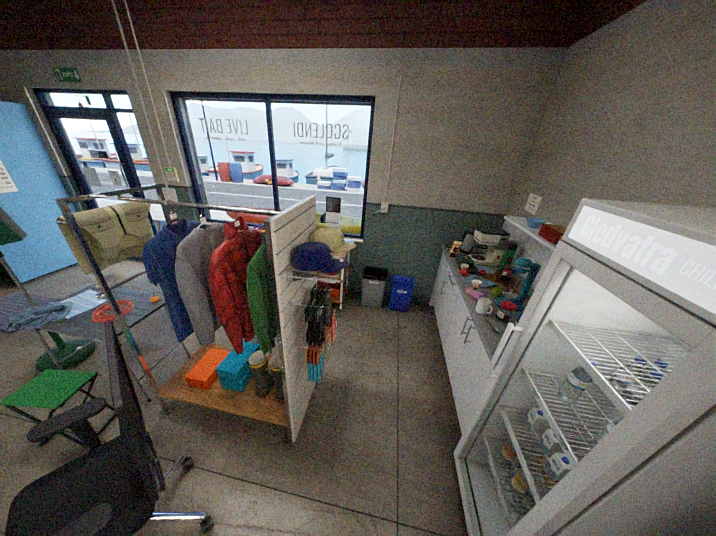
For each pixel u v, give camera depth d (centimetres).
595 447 65.6
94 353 234.5
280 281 108.8
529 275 165.1
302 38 229.5
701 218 61.3
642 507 66.0
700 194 101.1
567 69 197.0
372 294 313.1
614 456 60.5
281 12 223.7
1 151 299.9
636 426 56.5
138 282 350.1
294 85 248.1
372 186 279.0
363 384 218.3
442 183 263.9
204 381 177.2
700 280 49.0
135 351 156.4
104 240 136.7
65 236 124.9
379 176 272.7
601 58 163.4
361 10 213.0
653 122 124.0
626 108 140.1
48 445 164.6
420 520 140.2
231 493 146.9
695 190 103.0
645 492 63.1
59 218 120.7
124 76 274.9
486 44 208.0
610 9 161.4
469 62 215.3
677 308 51.9
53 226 355.7
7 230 172.9
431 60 219.4
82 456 116.6
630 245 63.9
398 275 325.1
